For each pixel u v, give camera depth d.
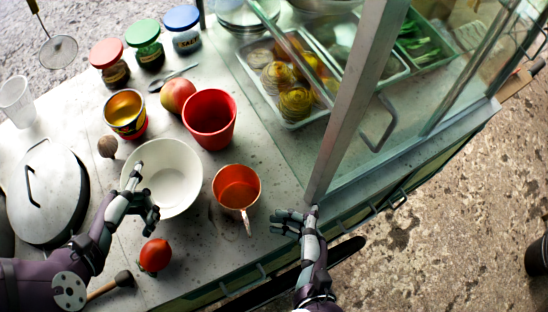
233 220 0.644
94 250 0.402
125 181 0.609
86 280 0.379
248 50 0.809
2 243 0.547
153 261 0.552
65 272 0.298
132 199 0.477
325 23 0.873
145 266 0.557
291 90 0.721
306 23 0.839
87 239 0.343
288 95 0.711
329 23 0.879
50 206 0.581
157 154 0.656
